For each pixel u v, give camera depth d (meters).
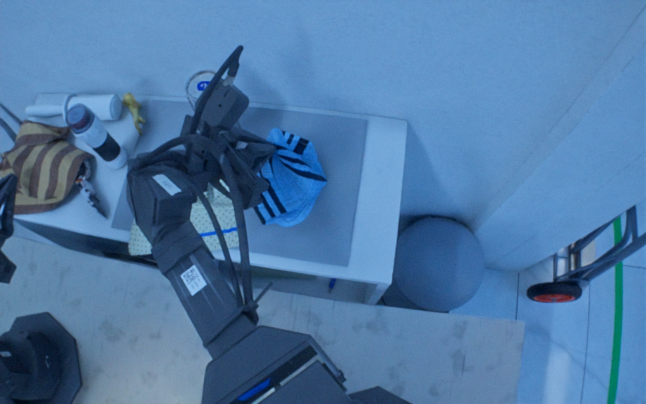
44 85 0.764
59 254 0.738
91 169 0.708
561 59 0.502
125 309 0.703
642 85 0.442
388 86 0.653
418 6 0.480
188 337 0.687
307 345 0.297
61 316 0.700
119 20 0.565
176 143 0.349
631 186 0.698
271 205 0.669
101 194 0.708
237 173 0.546
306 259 0.658
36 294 0.713
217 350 0.313
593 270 1.170
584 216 0.878
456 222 1.128
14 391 0.575
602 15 0.405
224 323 0.316
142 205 0.403
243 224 0.314
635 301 1.375
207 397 0.288
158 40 0.610
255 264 0.669
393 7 0.491
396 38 0.545
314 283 1.042
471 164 0.844
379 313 0.692
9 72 0.717
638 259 1.427
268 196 0.673
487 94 0.619
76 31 0.591
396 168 0.705
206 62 0.657
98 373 0.667
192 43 0.612
